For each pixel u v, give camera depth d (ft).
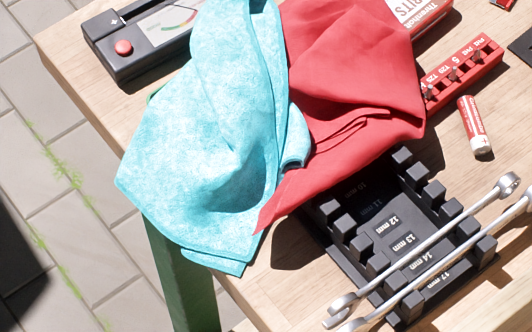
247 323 4.745
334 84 2.682
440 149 2.768
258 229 2.563
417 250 2.508
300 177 2.569
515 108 2.824
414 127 2.665
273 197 2.580
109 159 5.902
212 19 2.804
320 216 2.590
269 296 2.577
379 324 2.536
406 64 2.760
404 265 2.505
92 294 5.507
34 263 5.601
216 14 2.821
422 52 2.920
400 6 2.914
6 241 5.669
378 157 2.699
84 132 5.992
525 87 2.855
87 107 2.879
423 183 2.633
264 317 2.552
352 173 2.573
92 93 2.879
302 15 2.806
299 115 2.692
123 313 5.452
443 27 2.959
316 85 2.690
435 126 2.802
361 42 2.731
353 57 2.724
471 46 2.861
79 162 5.897
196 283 4.160
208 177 2.600
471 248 2.527
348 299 2.424
